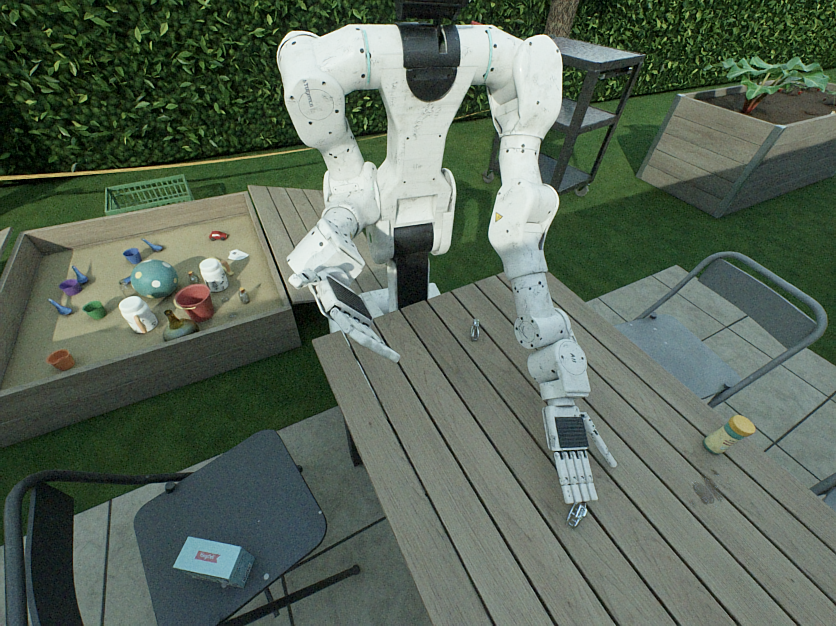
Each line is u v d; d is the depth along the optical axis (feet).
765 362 6.331
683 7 15.579
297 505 3.098
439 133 2.592
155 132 9.904
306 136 2.363
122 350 5.439
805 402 5.784
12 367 5.142
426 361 3.095
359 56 2.087
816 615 1.993
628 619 1.947
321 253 1.882
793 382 6.052
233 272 6.756
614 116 8.689
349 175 2.841
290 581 3.901
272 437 3.508
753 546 2.217
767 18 18.544
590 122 8.381
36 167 9.235
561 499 2.360
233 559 2.518
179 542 2.875
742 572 2.119
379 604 3.797
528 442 2.624
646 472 2.507
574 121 7.883
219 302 6.225
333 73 2.113
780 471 2.553
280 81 10.491
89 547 4.038
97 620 3.616
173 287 6.121
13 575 1.846
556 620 1.933
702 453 2.622
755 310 4.151
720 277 4.407
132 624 3.606
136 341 5.565
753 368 6.226
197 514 3.018
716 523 2.299
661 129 10.408
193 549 2.548
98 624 3.596
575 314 3.576
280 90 10.604
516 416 2.790
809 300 3.659
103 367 4.680
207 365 5.467
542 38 2.307
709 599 2.023
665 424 2.772
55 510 2.361
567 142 8.195
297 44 2.155
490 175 10.533
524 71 2.316
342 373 2.973
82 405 4.899
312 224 7.384
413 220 3.163
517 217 2.494
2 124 8.479
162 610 2.584
